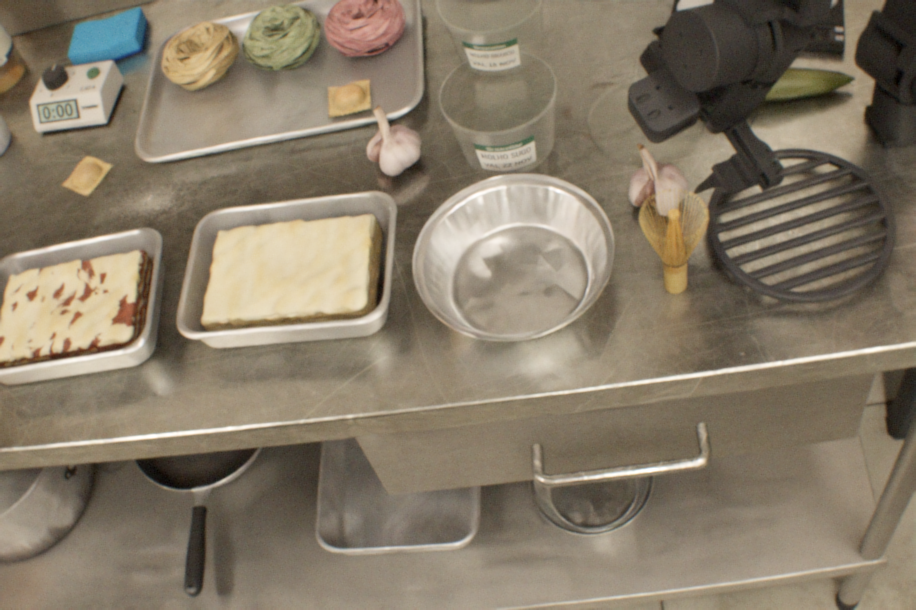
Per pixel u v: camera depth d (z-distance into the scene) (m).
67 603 1.571
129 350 0.944
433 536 1.530
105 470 1.704
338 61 1.193
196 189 1.118
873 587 1.576
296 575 1.534
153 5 1.342
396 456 0.998
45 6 1.339
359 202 1.004
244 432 0.936
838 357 0.860
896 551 1.601
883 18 0.868
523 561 1.482
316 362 0.957
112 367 0.981
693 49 0.731
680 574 1.424
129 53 1.283
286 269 0.976
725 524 1.453
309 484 1.620
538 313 0.940
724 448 1.009
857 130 0.994
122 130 1.203
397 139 1.047
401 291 0.985
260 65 1.203
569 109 1.080
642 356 0.896
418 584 1.491
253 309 0.954
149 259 1.034
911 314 0.866
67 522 1.632
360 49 1.163
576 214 0.966
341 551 1.480
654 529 1.471
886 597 1.561
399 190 1.059
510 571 1.477
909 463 1.118
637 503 1.478
